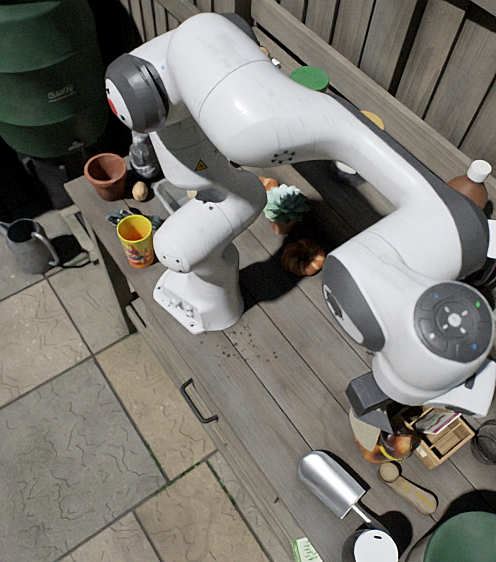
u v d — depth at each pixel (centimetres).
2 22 167.4
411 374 48.5
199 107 57.6
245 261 134.4
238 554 175.7
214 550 176.0
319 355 121.4
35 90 188.1
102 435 194.7
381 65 106.8
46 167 228.2
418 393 53.4
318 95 56.4
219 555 175.3
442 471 108.7
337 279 51.1
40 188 242.5
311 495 105.3
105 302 224.1
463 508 105.0
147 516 180.8
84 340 215.2
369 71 110.5
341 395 116.5
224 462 191.2
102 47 248.5
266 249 136.7
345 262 50.9
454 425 110.7
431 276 50.8
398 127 107.0
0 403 199.7
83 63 193.1
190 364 119.1
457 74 96.5
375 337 49.8
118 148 271.9
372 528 99.6
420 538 101.9
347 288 50.3
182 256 91.0
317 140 56.6
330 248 137.5
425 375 46.8
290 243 134.3
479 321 44.1
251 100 54.4
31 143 210.8
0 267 231.5
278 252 136.2
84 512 180.8
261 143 55.8
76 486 185.1
